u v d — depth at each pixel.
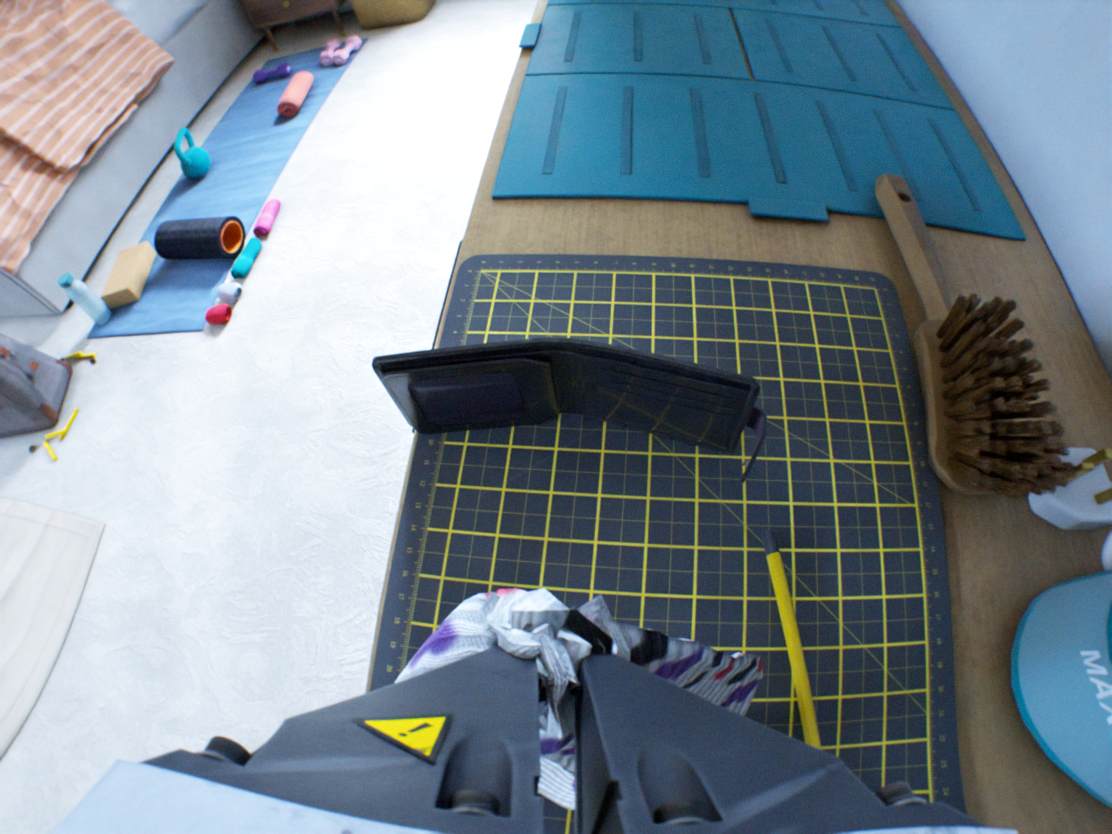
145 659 1.112
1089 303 0.328
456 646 0.106
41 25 1.540
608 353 0.271
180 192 1.964
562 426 0.329
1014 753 0.218
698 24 0.546
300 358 1.473
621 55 0.518
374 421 1.357
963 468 0.254
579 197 0.419
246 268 1.634
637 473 0.312
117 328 1.636
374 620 1.134
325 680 1.078
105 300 1.641
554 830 0.230
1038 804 0.209
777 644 0.261
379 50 2.313
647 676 0.094
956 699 0.235
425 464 0.326
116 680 1.089
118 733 1.029
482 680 0.085
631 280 0.374
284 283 1.616
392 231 1.662
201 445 1.378
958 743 0.225
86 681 1.091
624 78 0.494
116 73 1.711
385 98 2.064
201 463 1.352
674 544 0.292
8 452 1.453
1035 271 0.356
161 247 1.655
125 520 1.294
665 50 0.518
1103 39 0.324
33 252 1.538
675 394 0.278
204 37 2.161
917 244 0.343
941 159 0.417
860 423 0.311
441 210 1.682
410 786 0.052
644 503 0.304
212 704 1.058
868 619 0.260
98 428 1.451
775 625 0.266
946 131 0.436
